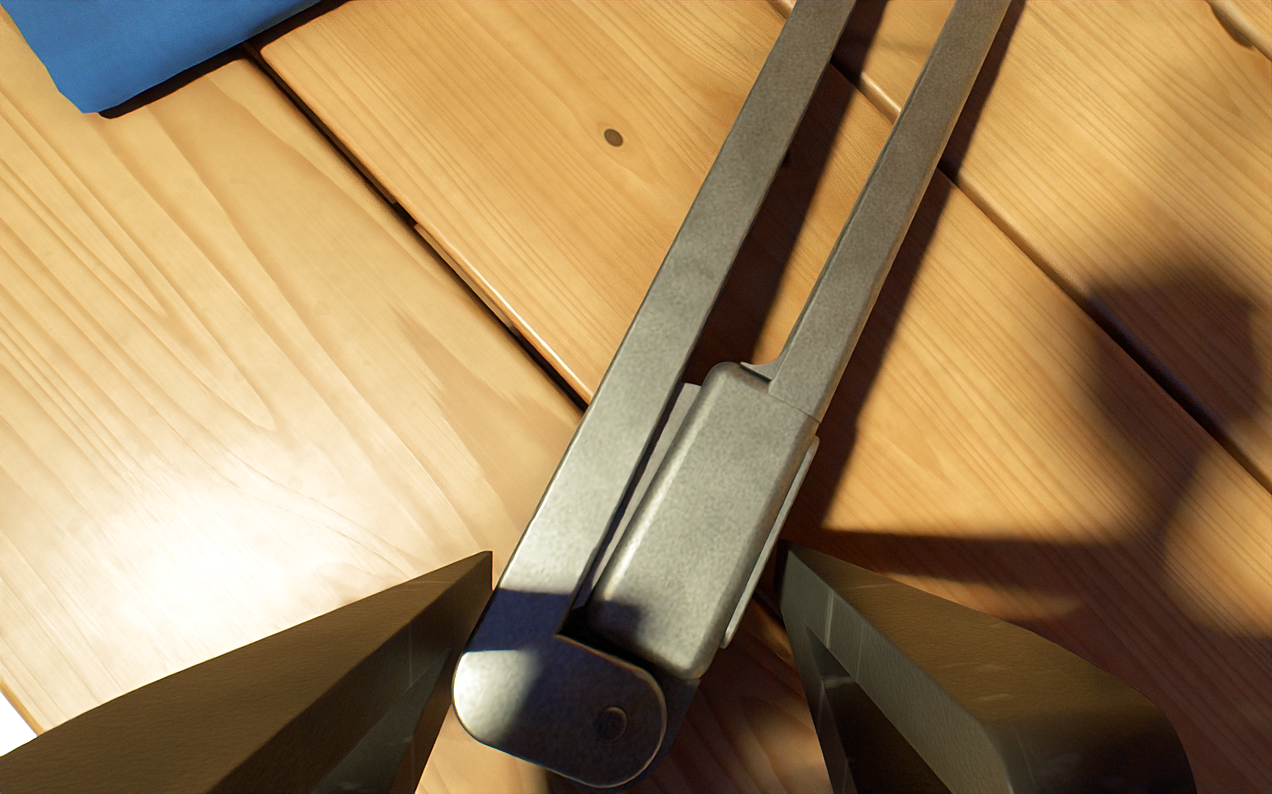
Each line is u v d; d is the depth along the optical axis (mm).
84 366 133
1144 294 175
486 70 162
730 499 120
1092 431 164
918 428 157
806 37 157
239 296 141
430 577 109
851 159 171
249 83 152
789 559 128
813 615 115
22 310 134
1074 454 161
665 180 162
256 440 135
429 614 98
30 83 145
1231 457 168
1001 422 160
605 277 154
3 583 123
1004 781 64
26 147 141
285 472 134
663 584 113
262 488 133
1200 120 192
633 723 106
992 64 185
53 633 122
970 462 157
